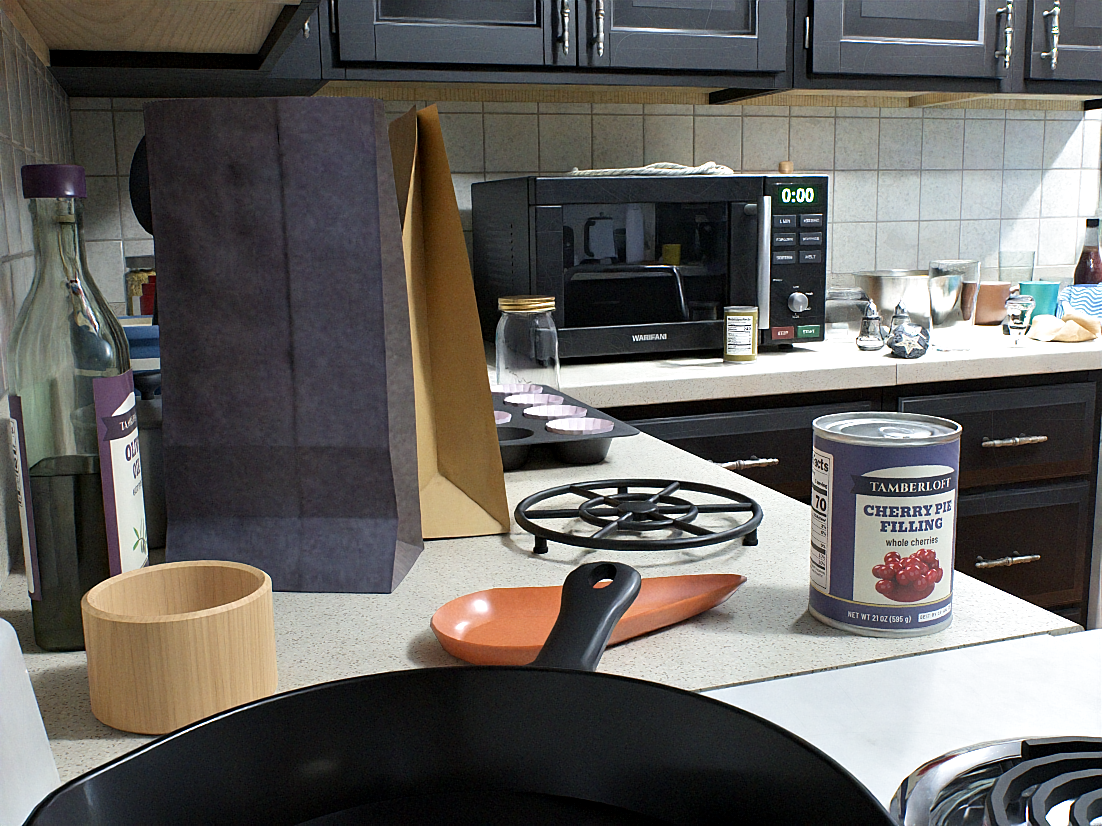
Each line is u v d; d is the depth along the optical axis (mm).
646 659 615
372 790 435
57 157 1605
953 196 2508
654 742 424
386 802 434
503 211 1882
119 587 583
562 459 1098
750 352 1777
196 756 398
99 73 1619
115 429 625
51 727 544
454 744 443
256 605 551
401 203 827
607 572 561
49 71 1612
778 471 1757
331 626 673
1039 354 1867
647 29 1887
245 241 718
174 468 745
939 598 641
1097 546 2019
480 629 650
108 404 620
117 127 1943
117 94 1891
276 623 680
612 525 811
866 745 511
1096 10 2166
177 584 605
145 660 524
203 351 729
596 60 1862
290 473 735
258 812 411
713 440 1712
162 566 601
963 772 485
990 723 530
